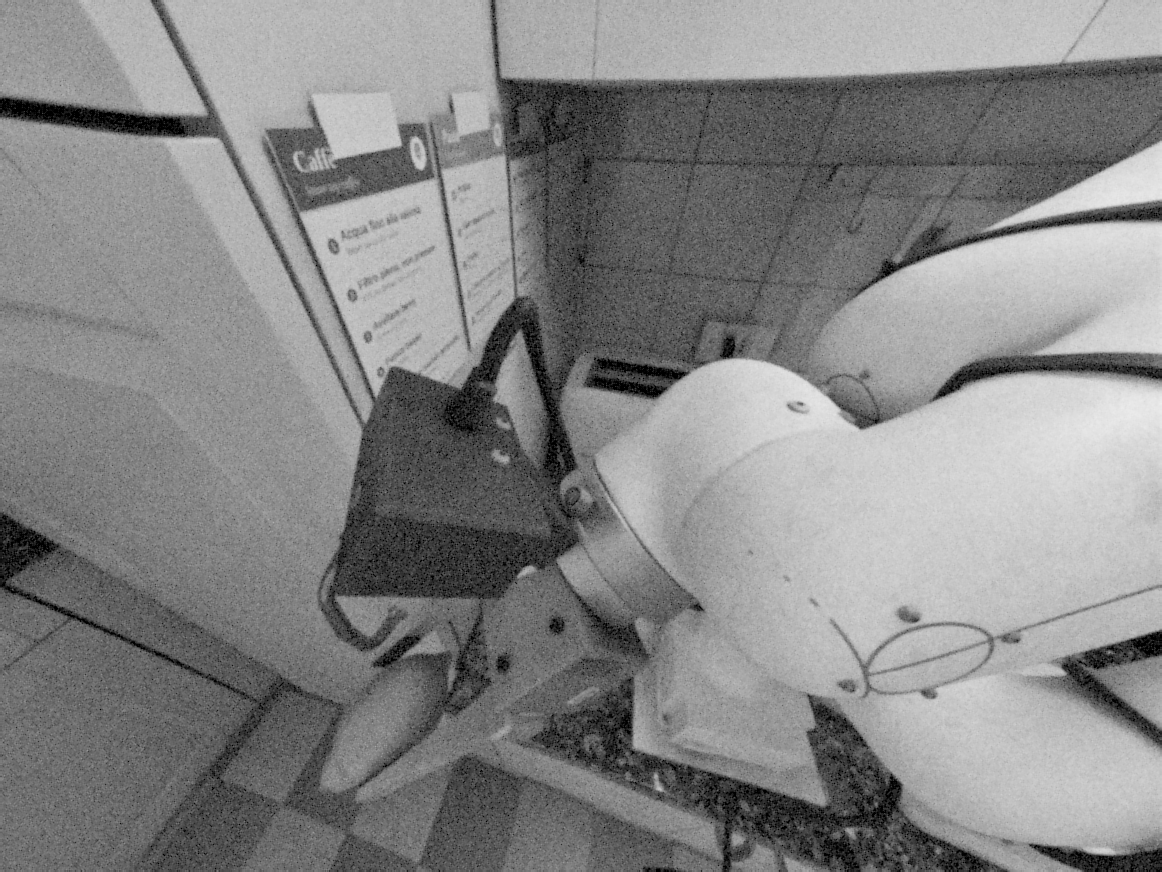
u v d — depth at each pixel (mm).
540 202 405
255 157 135
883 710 203
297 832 974
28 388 248
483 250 299
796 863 613
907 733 194
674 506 125
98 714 741
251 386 182
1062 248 111
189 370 187
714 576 102
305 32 145
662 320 688
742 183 533
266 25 133
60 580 645
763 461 102
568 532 138
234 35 125
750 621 94
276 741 1100
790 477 95
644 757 391
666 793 373
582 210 608
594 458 166
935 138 465
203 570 455
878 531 81
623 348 746
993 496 76
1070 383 81
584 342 762
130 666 763
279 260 150
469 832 972
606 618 149
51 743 688
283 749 1087
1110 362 79
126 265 151
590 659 136
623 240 619
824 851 352
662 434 141
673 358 731
